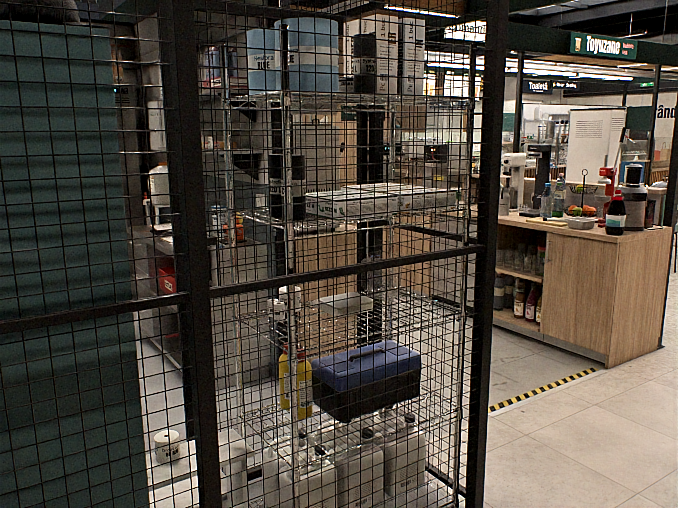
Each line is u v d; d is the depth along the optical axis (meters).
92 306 1.340
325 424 2.290
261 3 3.259
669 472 2.681
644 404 3.342
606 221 3.707
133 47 5.476
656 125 14.725
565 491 2.546
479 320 2.084
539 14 14.449
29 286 1.297
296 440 1.784
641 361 3.957
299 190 1.757
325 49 1.653
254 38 1.803
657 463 2.753
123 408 1.464
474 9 5.265
